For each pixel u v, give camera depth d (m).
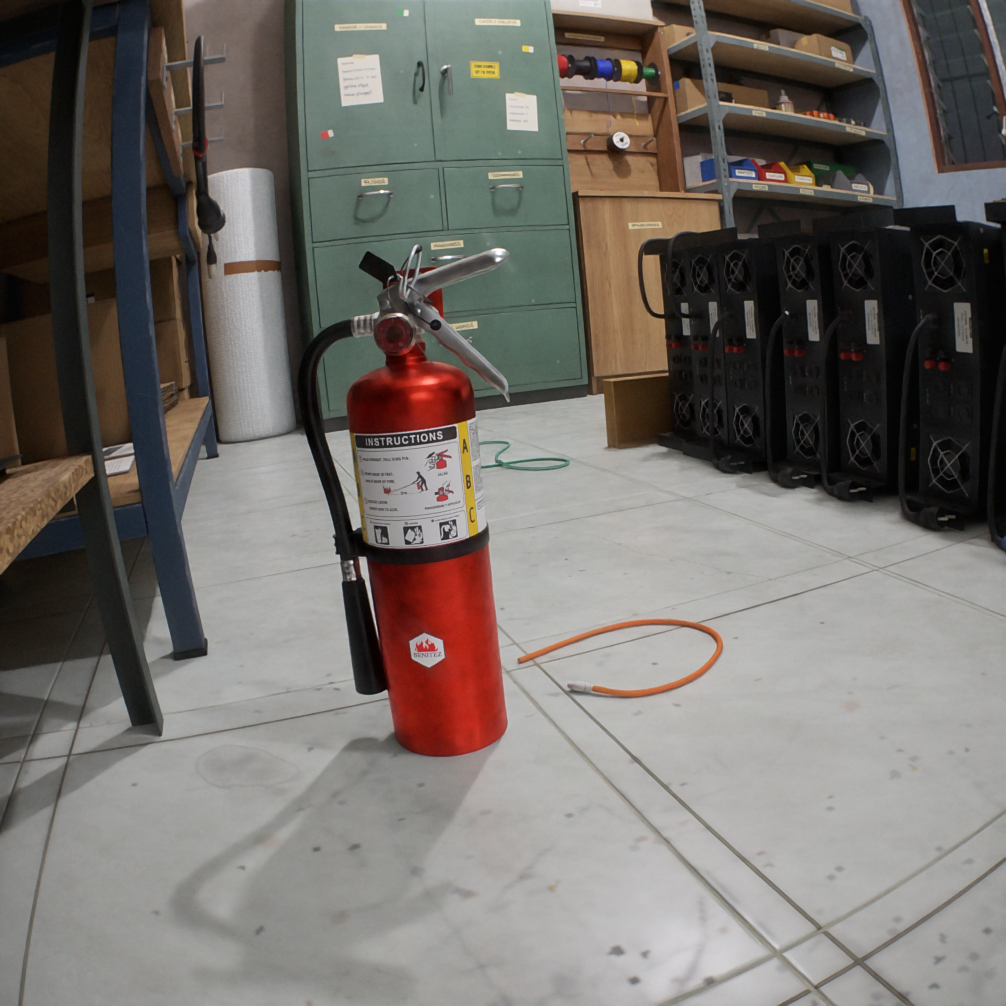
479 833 0.541
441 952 0.419
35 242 1.677
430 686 0.633
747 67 3.489
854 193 3.424
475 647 0.638
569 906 0.454
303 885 0.485
